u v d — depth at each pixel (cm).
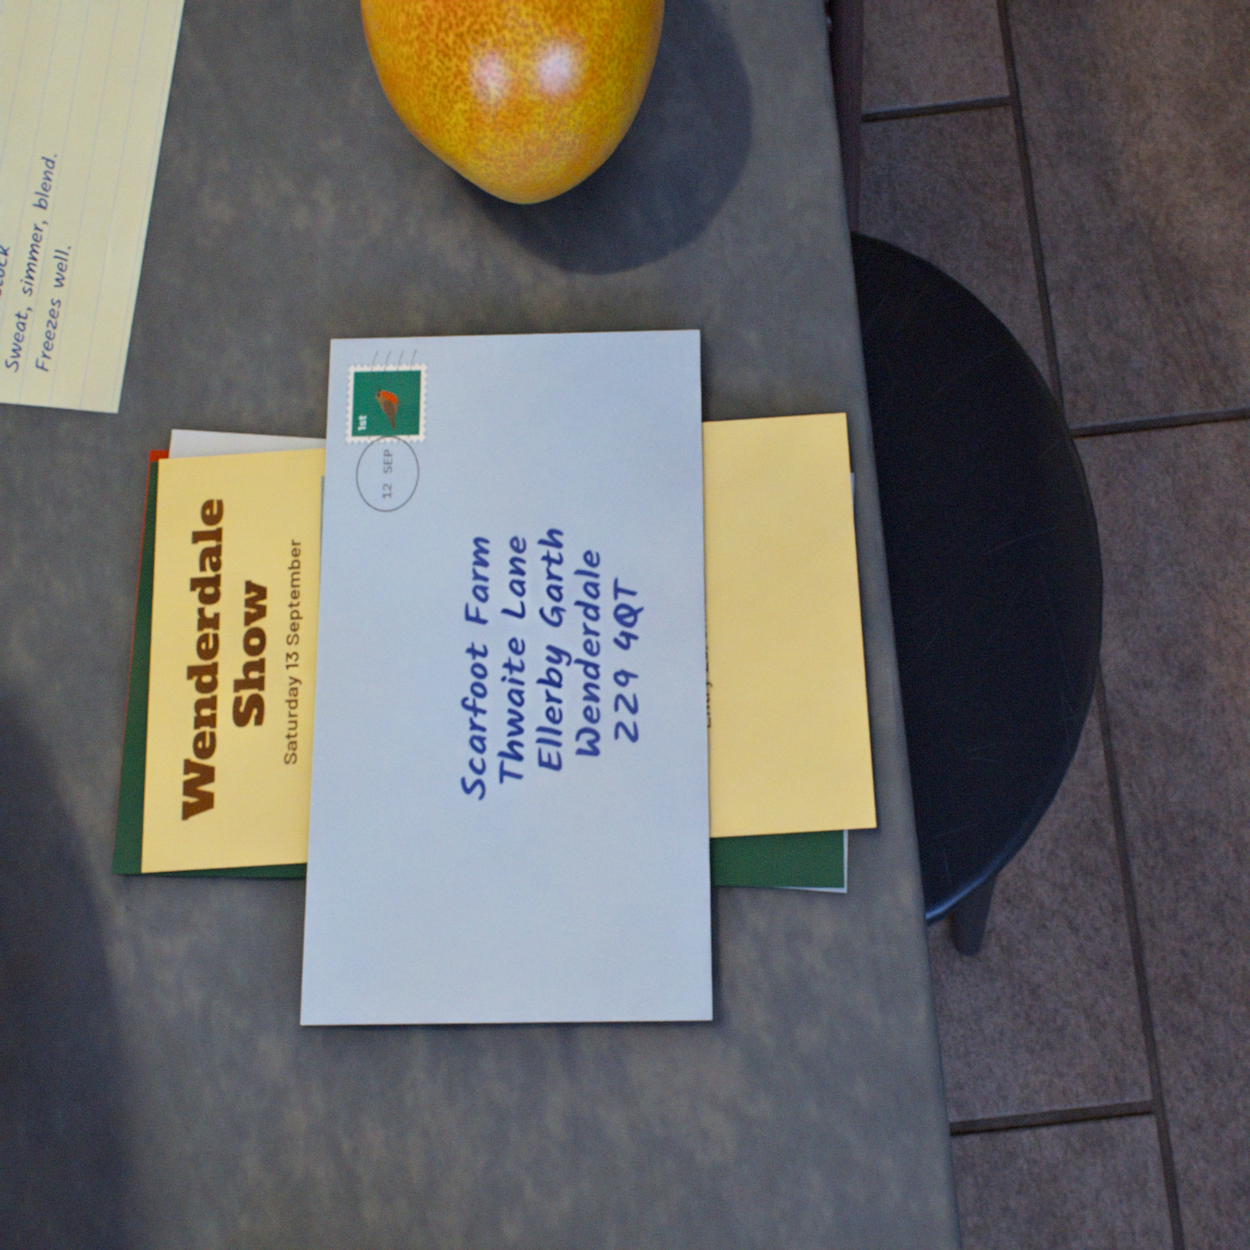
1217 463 137.2
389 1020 36.9
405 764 38.4
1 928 38.3
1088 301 141.5
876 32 149.1
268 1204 36.5
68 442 41.4
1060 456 69.0
